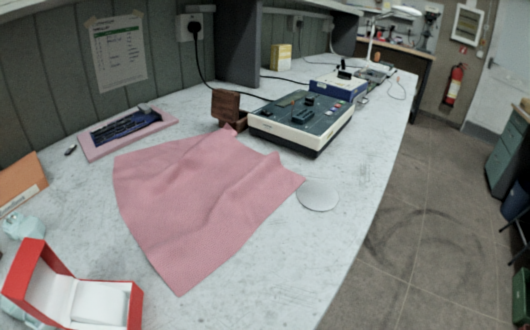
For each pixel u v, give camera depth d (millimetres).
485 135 2183
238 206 296
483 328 608
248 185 315
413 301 809
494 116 2025
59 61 352
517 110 1166
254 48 631
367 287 894
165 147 407
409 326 712
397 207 1323
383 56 2729
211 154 375
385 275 939
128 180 308
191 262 224
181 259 222
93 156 356
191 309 182
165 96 639
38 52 301
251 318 181
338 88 561
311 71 956
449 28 2023
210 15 655
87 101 452
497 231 1091
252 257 239
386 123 553
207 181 337
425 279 896
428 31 1956
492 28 1667
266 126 421
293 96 522
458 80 2137
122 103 540
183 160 333
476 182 1549
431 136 2210
